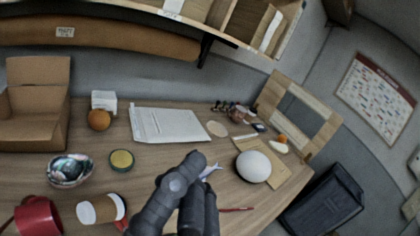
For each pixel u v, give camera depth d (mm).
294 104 1794
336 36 1243
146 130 588
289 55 1195
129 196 370
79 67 530
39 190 242
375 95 949
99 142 466
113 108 581
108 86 660
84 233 236
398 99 705
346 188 925
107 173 394
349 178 1120
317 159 1529
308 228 1156
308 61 1444
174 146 601
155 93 823
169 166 513
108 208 251
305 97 900
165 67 754
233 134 842
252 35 555
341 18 926
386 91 829
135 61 656
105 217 237
